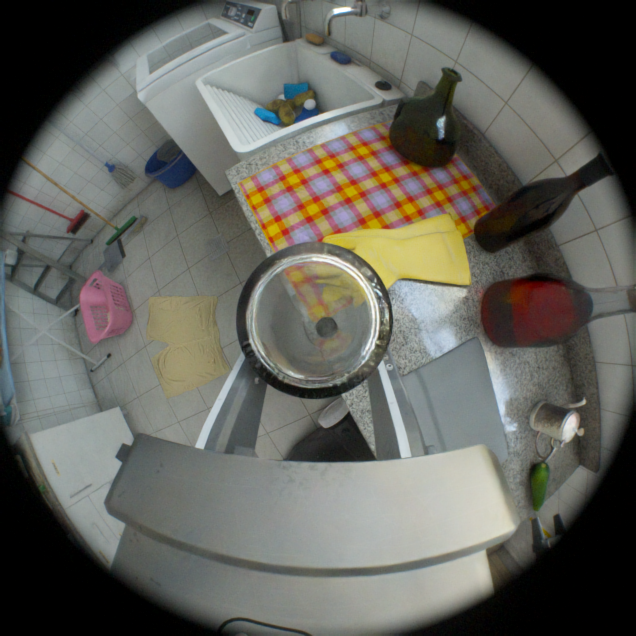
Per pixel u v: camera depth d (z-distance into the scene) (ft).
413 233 1.238
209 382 4.202
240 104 1.930
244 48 1.622
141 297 4.473
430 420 1.145
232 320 4.259
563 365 1.092
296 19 1.431
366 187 1.291
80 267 4.788
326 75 1.666
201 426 4.146
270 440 4.032
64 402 3.345
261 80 1.988
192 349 4.259
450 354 1.166
